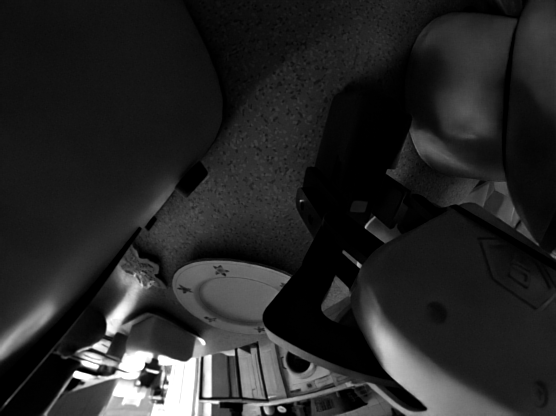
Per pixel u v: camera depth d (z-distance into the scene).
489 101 0.106
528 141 0.070
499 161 0.121
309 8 0.112
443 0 0.156
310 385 0.749
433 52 0.134
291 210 0.152
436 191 0.230
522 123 0.073
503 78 0.095
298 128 0.137
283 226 0.153
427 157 0.181
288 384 0.763
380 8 0.134
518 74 0.073
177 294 0.098
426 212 0.101
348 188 0.098
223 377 0.667
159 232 0.096
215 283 0.126
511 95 0.082
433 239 0.053
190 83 0.054
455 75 0.121
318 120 0.142
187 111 0.053
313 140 0.144
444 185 0.234
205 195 0.115
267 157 0.132
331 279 0.050
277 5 0.102
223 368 0.787
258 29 0.102
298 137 0.139
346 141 0.094
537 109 0.061
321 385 0.753
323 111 0.141
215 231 0.125
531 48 0.059
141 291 0.079
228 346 0.159
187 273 0.103
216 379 0.578
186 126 0.053
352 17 0.128
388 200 0.121
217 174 0.117
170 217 0.102
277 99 0.124
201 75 0.065
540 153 0.062
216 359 0.833
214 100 0.080
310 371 0.879
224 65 0.100
